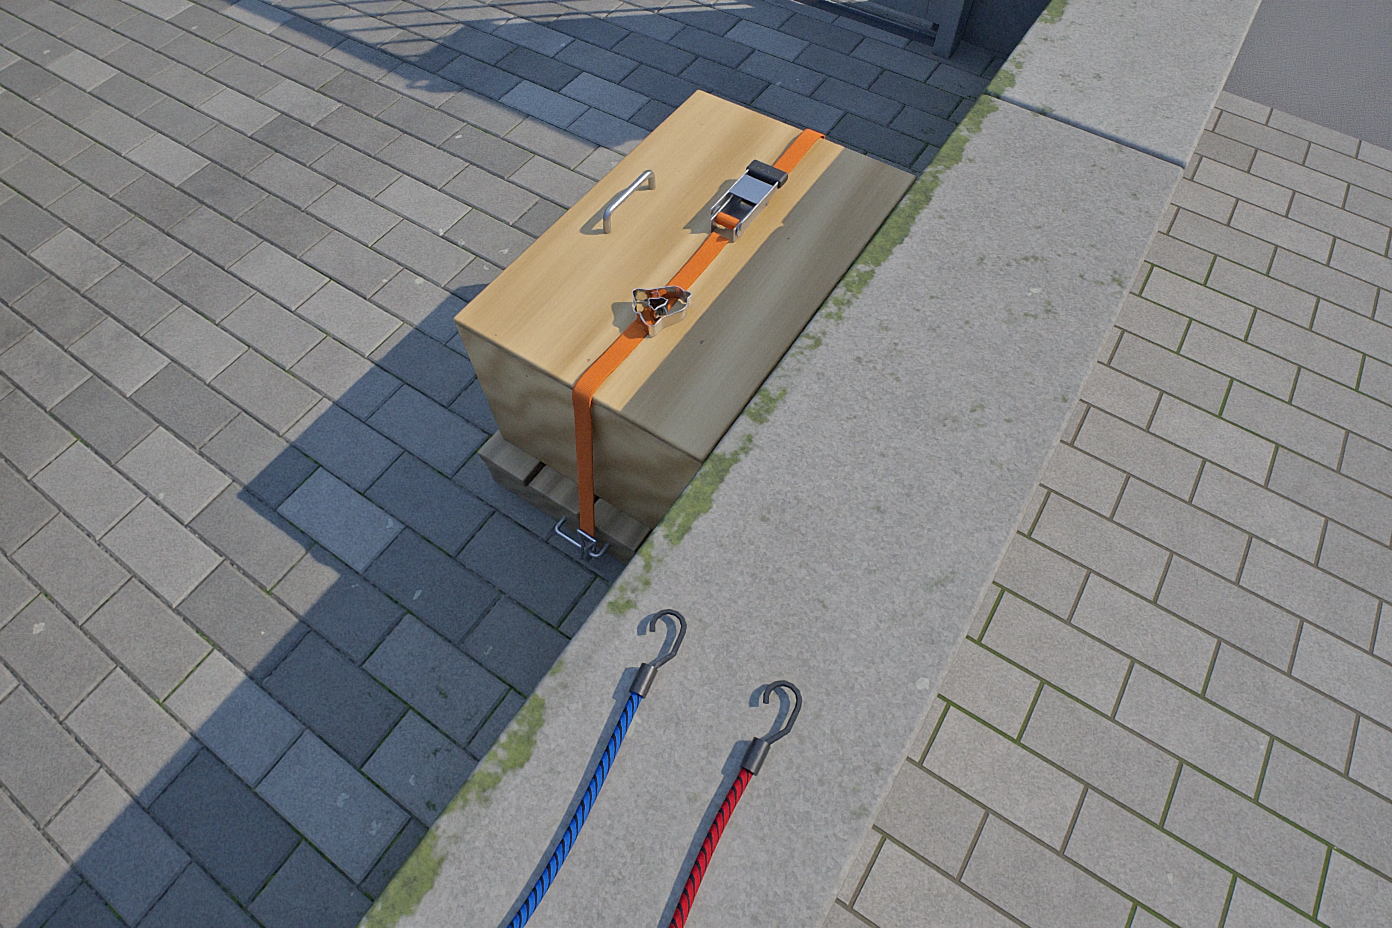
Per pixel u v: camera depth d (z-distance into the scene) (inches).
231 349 53.27
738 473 22.99
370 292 55.87
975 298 26.51
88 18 76.54
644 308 35.55
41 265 58.02
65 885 36.13
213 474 48.06
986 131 31.22
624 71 69.65
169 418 50.35
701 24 73.61
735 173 40.37
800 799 18.33
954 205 28.93
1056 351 25.28
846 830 17.97
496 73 69.79
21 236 59.60
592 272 36.76
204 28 74.70
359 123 66.24
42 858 36.73
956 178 29.73
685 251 37.43
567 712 19.43
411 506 46.76
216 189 62.07
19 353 53.37
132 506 47.02
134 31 74.79
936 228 28.30
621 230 38.22
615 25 73.90
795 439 23.59
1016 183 29.57
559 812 18.22
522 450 44.15
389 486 47.49
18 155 64.98
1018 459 23.16
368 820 37.70
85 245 58.91
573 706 19.51
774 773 18.64
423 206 60.64
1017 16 67.85
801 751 18.90
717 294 35.96
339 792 38.37
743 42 72.01
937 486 22.70
